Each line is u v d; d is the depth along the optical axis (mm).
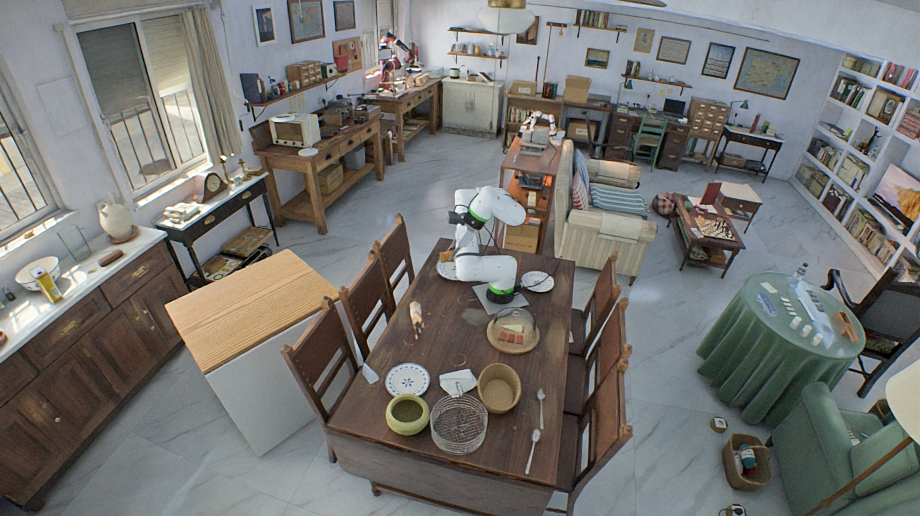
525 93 5459
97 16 1779
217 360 1650
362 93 4750
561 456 1731
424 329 1940
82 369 1805
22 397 1469
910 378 1025
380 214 4317
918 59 1664
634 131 6340
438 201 4637
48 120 1724
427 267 2348
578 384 2067
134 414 2145
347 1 4312
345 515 1860
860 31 1691
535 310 2101
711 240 3494
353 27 4581
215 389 1659
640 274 3705
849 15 1667
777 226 4750
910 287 2015
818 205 5265
